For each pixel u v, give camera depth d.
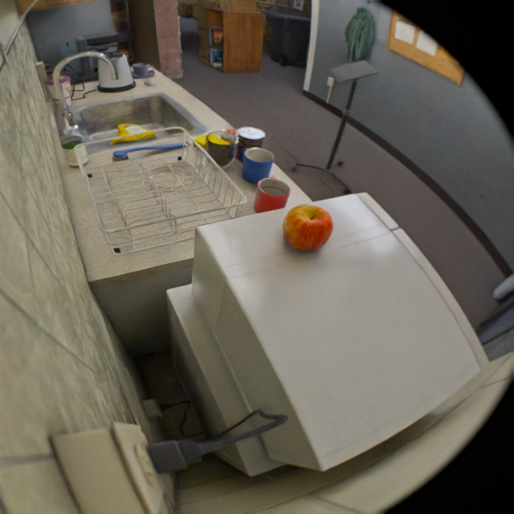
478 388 0.367
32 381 0.168
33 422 0.140
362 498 0.216
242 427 0.551
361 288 0.435
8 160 0.301
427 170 2.074
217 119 1.158
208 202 0.866
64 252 0.518
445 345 0.353
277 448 0.439
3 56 0.368
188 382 1.040
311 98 3.122
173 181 0.929
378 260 0.463
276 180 0.780
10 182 0.287
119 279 0.761
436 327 0.375
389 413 0.309
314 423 0.323
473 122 1.354
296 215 0.449
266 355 0.393
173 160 0.995
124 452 0.136
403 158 2.295
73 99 1.375
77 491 0.124
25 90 0.604
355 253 0.476
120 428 0.153
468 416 0.272
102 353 0.514
